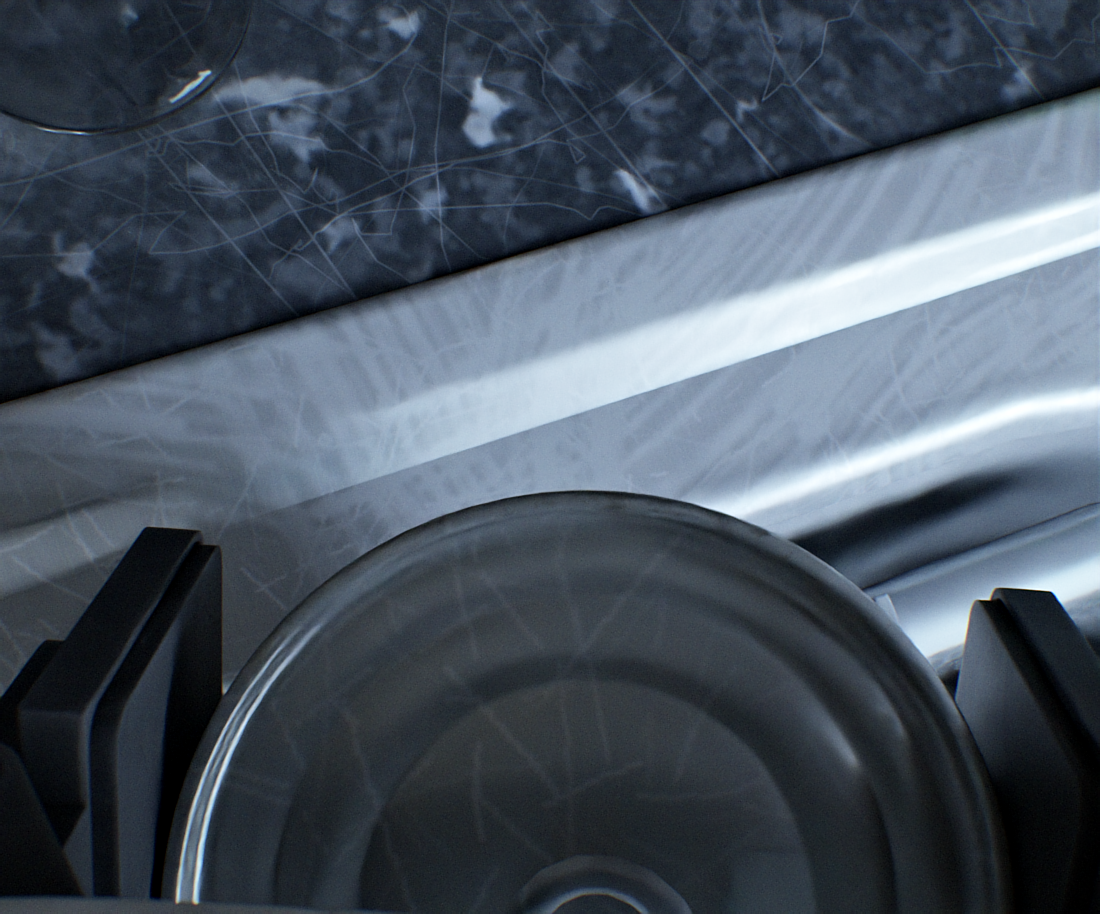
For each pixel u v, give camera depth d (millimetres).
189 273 272
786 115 303
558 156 291
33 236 267
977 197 302
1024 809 136
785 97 303
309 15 287
